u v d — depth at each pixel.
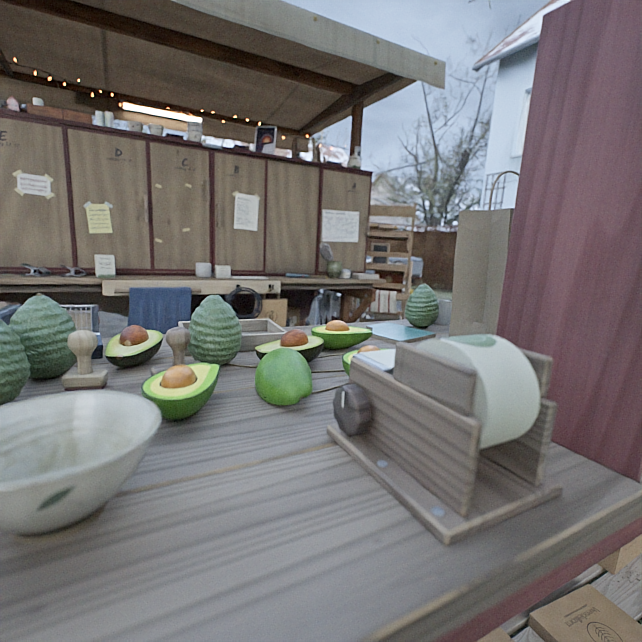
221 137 3.404
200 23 2.024
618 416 0.309
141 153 2.015
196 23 2.032
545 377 0.261
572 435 0.342
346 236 2.702
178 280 2.056
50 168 1.844
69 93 2.843
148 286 1.974
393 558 0.214
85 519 0.224
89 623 0.170
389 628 0.175
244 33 2.082
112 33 2.223
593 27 0.311
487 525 0.239
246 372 0.509
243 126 3.467
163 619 0.173
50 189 1.860
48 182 1.850
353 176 2.634
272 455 0.312
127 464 0.210
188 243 2.223
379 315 3.479
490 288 0.582
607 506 0.269
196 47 2.274
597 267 0.317
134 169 2.015
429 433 0.256
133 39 2.279
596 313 0.320
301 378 0.400
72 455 0.263
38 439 0.257
